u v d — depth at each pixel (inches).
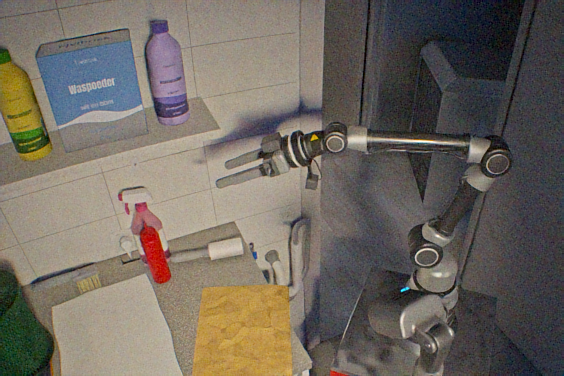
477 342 46.83
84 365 40.72
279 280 65.07
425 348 19.46
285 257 68.54
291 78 50.54
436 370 20.41
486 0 129.29
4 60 29.74
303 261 71.02
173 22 39.64
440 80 101.99
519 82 70.34
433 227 37.72
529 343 87.64
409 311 19.46
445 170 114.17
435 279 39.96
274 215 62.28
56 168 34.52
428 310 20.03
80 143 36.50
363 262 106.64
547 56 63.76
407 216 120.98
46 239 45.78
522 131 73.34
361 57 128.02
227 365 43.04
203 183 53.14
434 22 125.66
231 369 42.75
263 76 48.56
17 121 32.31
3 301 34.62
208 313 47.46
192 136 39.71
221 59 44.75
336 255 107.60
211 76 45.36
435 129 108.42
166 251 51.40
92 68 33.09
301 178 60.57
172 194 51.72
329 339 89.67
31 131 33.55
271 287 51.10
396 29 121.05
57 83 32.31
